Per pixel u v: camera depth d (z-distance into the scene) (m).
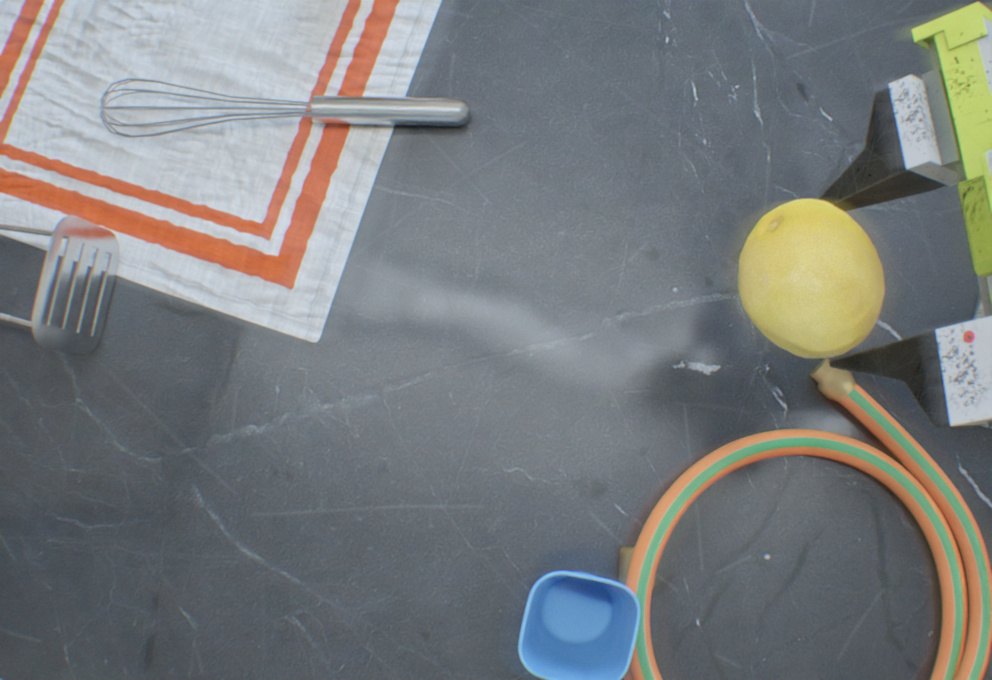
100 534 0.664
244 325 0.693
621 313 0.696
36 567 0.658
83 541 0.663
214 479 0.673
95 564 0.660
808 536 0.667
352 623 0.655
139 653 0.648
